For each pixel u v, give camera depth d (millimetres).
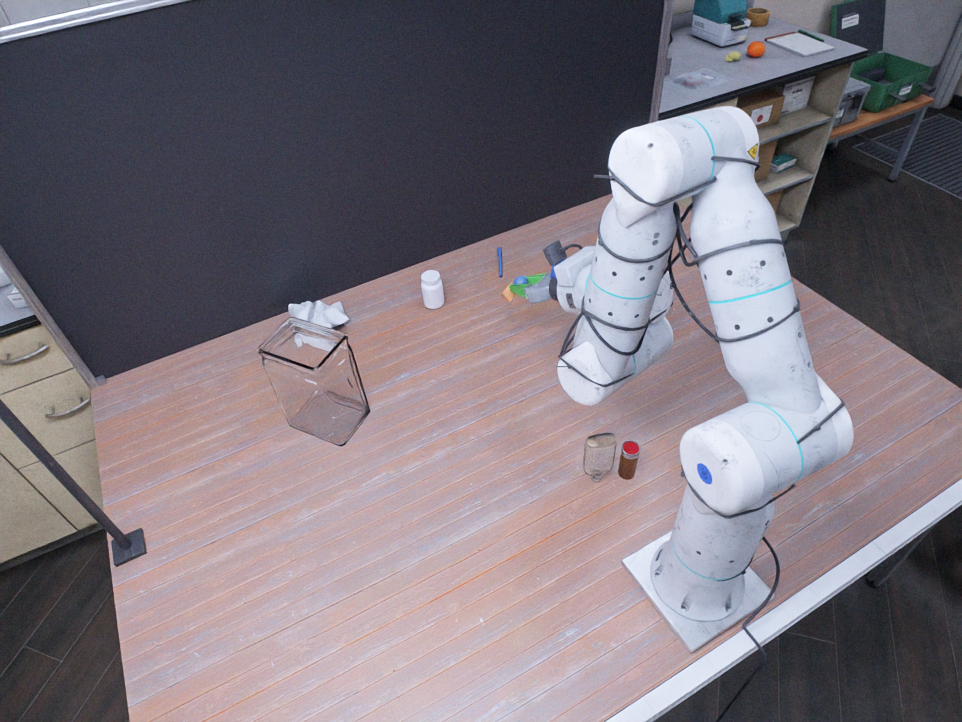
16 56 1083
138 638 1082
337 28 1314
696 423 1335
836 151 3531
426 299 1641
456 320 1624
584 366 996
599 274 895
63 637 1820
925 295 2623
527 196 1852
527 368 1485
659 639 1024
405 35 1392
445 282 1741
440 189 1690
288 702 993
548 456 1301
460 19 1428
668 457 1279
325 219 1580
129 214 1343
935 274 2715
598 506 1209
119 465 1359
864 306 2600
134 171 1295
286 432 1395
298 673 1024
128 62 1172
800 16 2830
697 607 1016
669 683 978
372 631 1067
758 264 753
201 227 1439
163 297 1499
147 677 1034
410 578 1131
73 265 1351
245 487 1296
